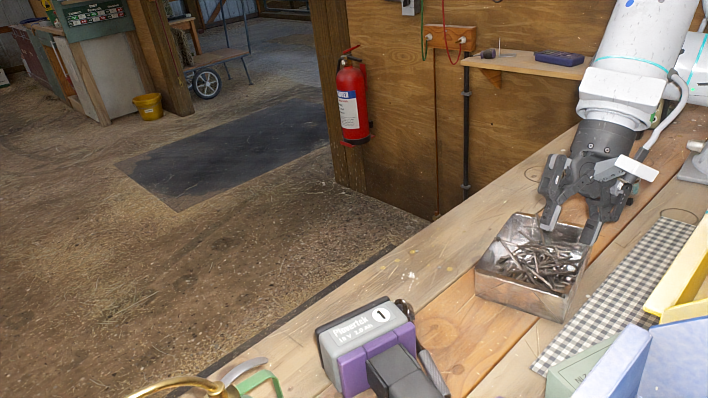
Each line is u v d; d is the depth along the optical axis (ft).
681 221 2.748
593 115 2.184
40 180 11.988
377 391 1.867
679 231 2.658
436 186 7.850
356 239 8.177
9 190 11.663
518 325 2.202
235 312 6.899
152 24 13.749
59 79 16.967
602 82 2.057
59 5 13.351
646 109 2.025
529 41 5.638
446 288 2.494
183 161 12.014
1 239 9.578
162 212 9.801
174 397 5.706
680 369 0.994
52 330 7.013
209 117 14.881
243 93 16.823
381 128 8.257
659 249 2.544
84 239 9.208
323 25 8.240
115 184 11.268
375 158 8.733
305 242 8.265
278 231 8.668
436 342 2.169
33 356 6.590
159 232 9.117
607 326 2.131
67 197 10.947
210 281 7.603
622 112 2.068
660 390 1.051
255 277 7.560
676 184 3.093
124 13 14.468
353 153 9.164
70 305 7.477
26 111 17.916
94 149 13.521
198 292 7.396
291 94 16.066
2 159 13.637
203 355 6.247
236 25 30.744
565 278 2.434
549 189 2.133
